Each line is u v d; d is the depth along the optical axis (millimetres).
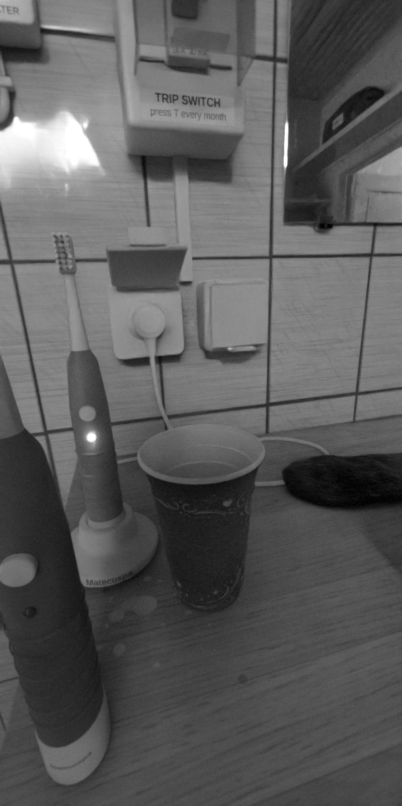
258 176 385
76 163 339
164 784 135
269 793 131
